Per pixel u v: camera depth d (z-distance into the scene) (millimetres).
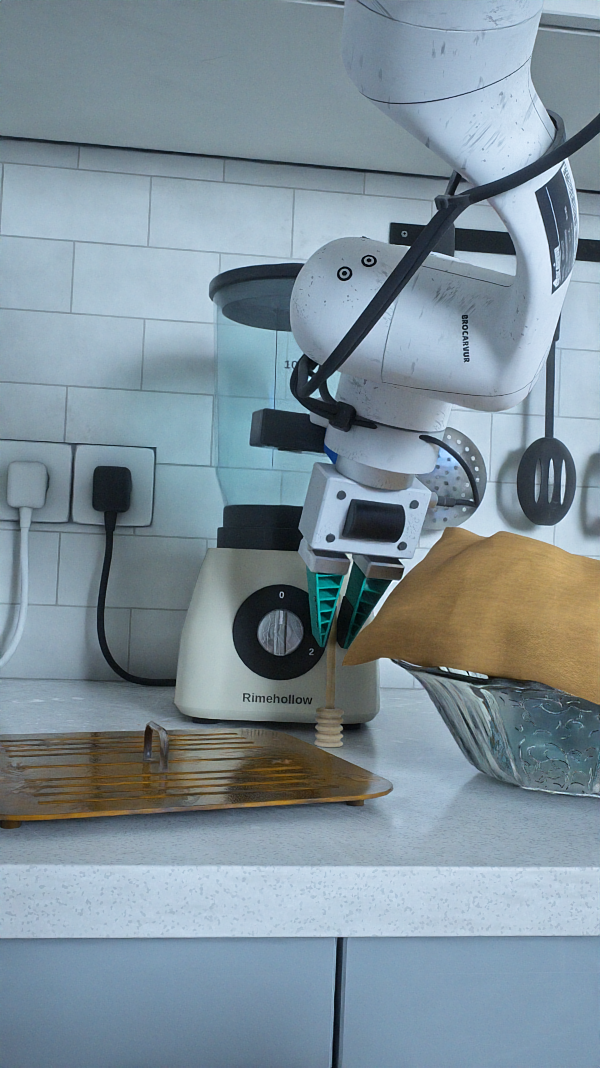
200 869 415
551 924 433
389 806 532
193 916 414
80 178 1021
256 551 782
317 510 648
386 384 554
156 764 564
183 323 1030
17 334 1009
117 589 1015
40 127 982
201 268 1034
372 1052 440
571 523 1077
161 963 429
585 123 924
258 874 418
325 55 820
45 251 1015
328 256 529
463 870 429
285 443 708
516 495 1070
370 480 637
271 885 418
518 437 1072
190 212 1034
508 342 499
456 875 428
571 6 749
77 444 1022
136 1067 427
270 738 662
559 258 468
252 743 641
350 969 440
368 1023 440
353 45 423
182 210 1033
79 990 425
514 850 458
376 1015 440
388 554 670
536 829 497
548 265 464
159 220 1030
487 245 1069
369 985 440
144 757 582
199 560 1026
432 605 590
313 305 528
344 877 422
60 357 1014
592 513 1081
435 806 537
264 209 1044
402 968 442
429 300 514
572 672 505
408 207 1063
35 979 423
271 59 830
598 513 1082
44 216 1015
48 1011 423
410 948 443
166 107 927
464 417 1065
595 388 1085
